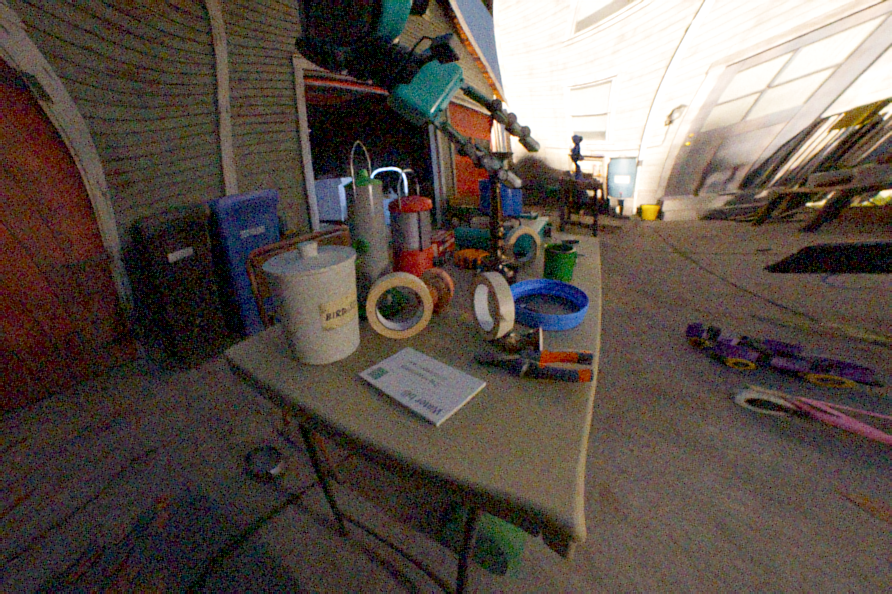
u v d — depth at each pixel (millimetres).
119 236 1706
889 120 3902
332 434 388
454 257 898
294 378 467
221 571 687
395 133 8543
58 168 1408
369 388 430
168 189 1951
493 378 411
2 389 1405
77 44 1426
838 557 714
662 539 682
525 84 6067
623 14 4666
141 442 1139
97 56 1475
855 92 4024
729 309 1644
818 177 3168
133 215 1767
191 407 1422
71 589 736
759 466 846
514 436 302
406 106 302
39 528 882
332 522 822
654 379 1150
